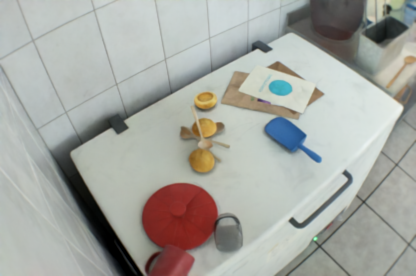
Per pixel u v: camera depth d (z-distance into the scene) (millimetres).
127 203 915
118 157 1023
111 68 1068
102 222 1560
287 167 956
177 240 813
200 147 985
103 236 1193
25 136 663
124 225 871
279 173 945
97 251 741
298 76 1203
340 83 1172
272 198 894
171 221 845
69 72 971
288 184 919
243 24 1322
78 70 988
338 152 974
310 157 941
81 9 866
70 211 720
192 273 773
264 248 941
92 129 1174
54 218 476
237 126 1071
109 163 1010
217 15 1206
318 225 1350
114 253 1166
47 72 920
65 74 966
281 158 978
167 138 1059
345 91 1143
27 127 787
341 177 1022
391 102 1094
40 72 903
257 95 1148
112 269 777
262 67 1247
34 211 372
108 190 947
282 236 993
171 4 1051
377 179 1842
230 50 1375
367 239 1603
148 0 988
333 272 1512
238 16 1276
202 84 1212
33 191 437
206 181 947
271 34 1475
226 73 1243
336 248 1598
